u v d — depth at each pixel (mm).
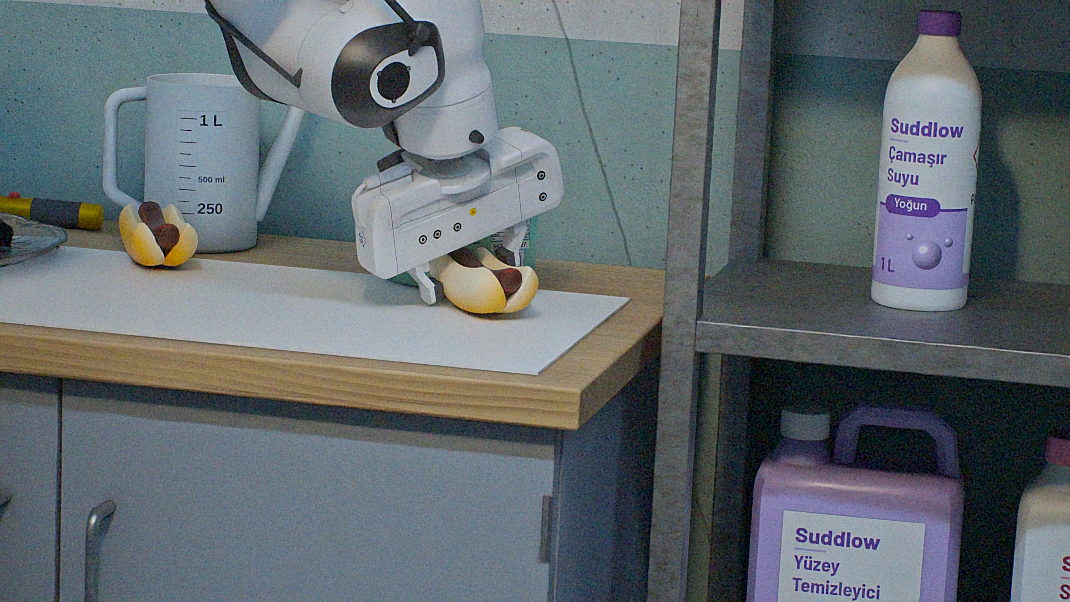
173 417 2149
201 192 2547
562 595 2139
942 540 2343
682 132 2211
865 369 2593
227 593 2163
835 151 2564
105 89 2738
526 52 2623
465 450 2092
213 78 2636
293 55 2164
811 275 2489
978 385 2569
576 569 2184
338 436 2116
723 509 2600
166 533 2167
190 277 2414
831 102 2557
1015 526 2583
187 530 2162
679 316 2238
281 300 2324
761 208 2542
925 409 2382
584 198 2633
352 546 2129
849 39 2543
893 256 2328
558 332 2241
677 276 2232
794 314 2286
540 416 2051
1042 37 2499
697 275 2228
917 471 2385
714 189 2600
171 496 2161
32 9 2743
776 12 2520
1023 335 2240
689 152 2212
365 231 2259
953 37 2313
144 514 2169
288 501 2136
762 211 2548
